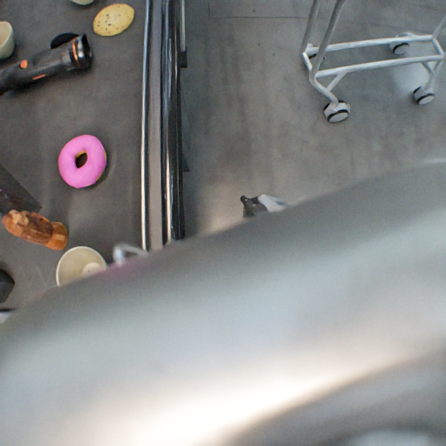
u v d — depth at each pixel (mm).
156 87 759
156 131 745
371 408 79
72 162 709
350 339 84
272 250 112
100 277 138
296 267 103
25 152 756
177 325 98
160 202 725
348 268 97
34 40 800
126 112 754
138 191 729
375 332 83
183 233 798
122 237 719
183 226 801
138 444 79
